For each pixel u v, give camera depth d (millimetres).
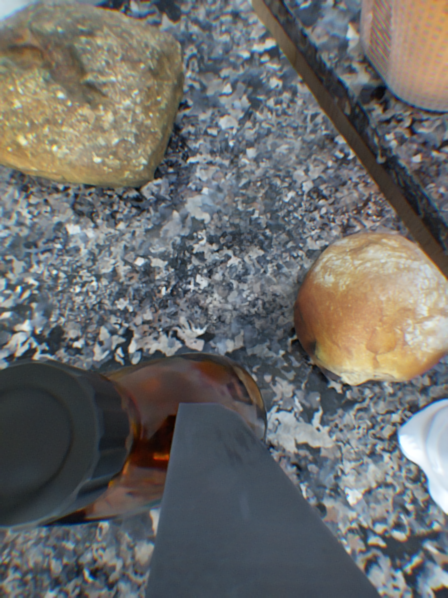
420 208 320
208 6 397
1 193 355
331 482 262
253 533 65
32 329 314
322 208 321
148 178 325
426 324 233
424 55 269
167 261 320
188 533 65
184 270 316
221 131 352
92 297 317
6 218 346
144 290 315
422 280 234
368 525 253
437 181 307
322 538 64
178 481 76
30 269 330
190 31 390
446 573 242
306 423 274
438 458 210
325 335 248
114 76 287
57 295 320
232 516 68
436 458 211
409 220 380
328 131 342
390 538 250
